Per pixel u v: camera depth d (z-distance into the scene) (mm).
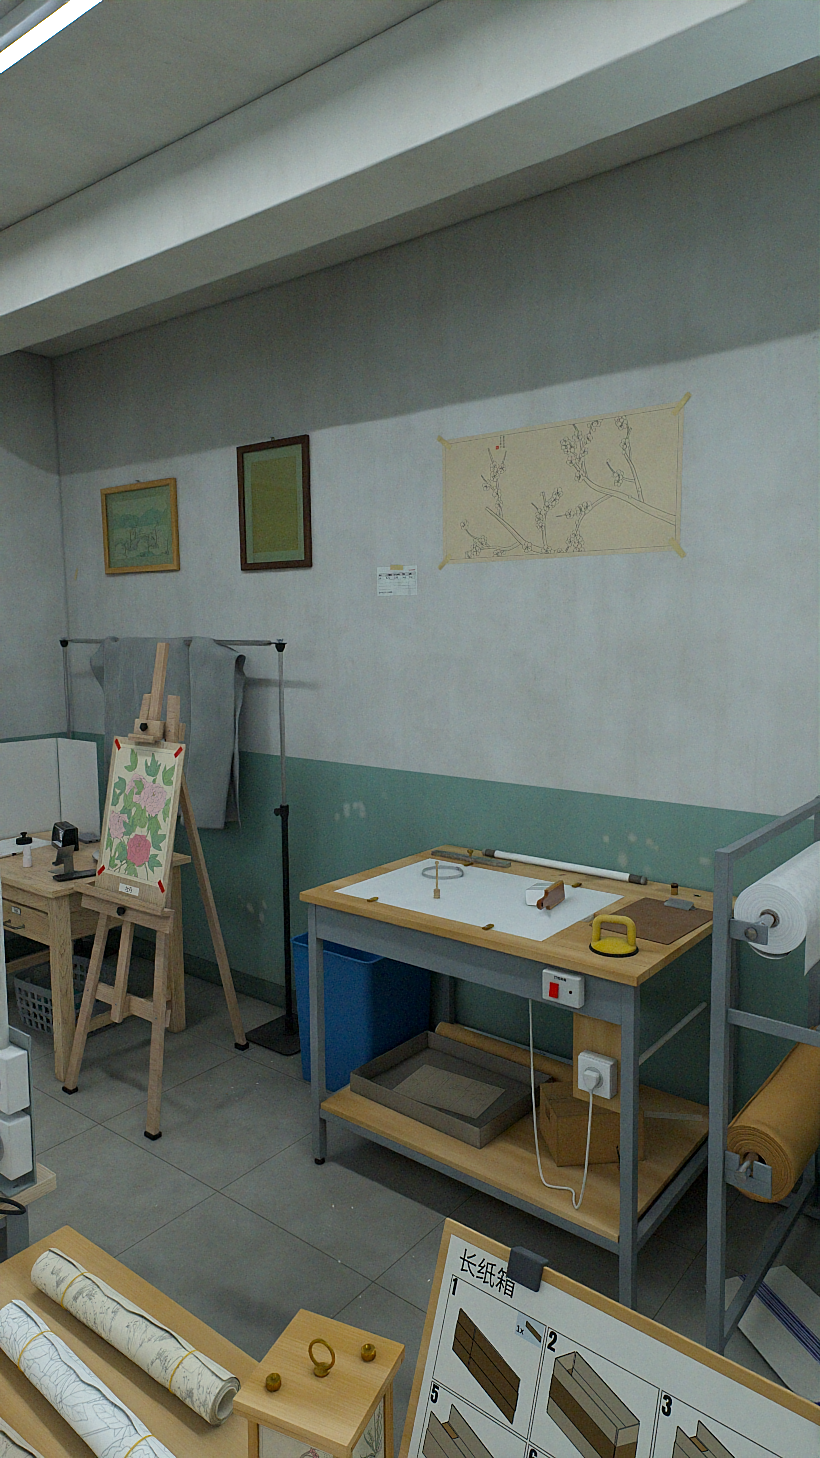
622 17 1747
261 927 4004
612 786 2894
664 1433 723
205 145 2468
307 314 3503
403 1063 3034
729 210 2522
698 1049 2800
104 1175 2795
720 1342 1985
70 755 4124
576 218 2796
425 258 3147
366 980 3084
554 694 2992
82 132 2502
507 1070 2937
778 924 1938
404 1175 2771
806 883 1993
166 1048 3607
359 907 2593
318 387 3504
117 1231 2542
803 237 2415
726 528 2601
